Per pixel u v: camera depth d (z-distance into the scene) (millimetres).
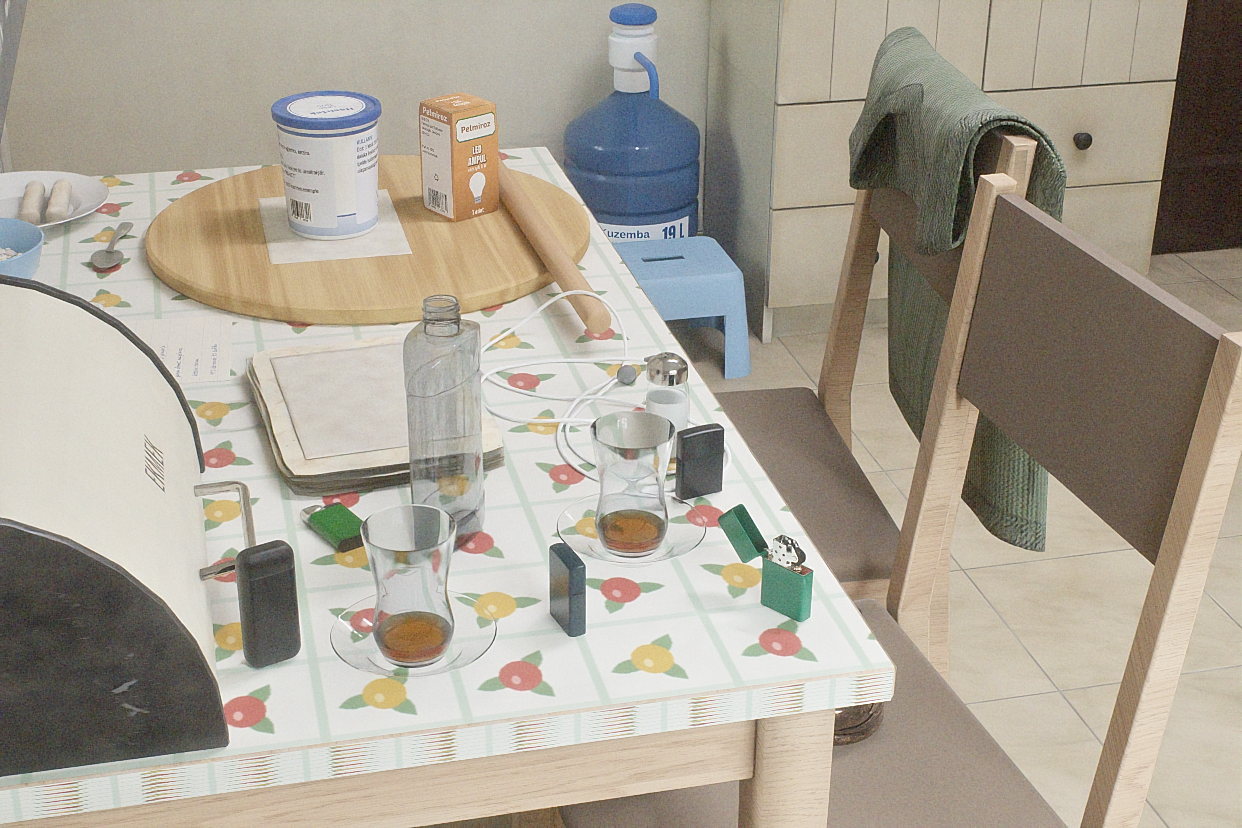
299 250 1840
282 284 1759
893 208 2079
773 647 1236
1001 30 3359
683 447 1398
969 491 2005
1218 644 2611
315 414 1500
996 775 1585
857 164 2088
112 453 1195
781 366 3454
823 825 1300
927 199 1873
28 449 1131
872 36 3303
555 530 1376
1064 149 3497
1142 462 1447
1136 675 1446
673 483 1445
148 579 1097
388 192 2001
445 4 3552
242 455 1481
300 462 1427
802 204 3416
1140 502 1451
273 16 3483
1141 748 1464
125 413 1267
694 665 1216
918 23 3314
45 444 1147
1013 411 1627
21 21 430
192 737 1120
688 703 1186
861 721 1606
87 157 3515
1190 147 3901
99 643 1077
